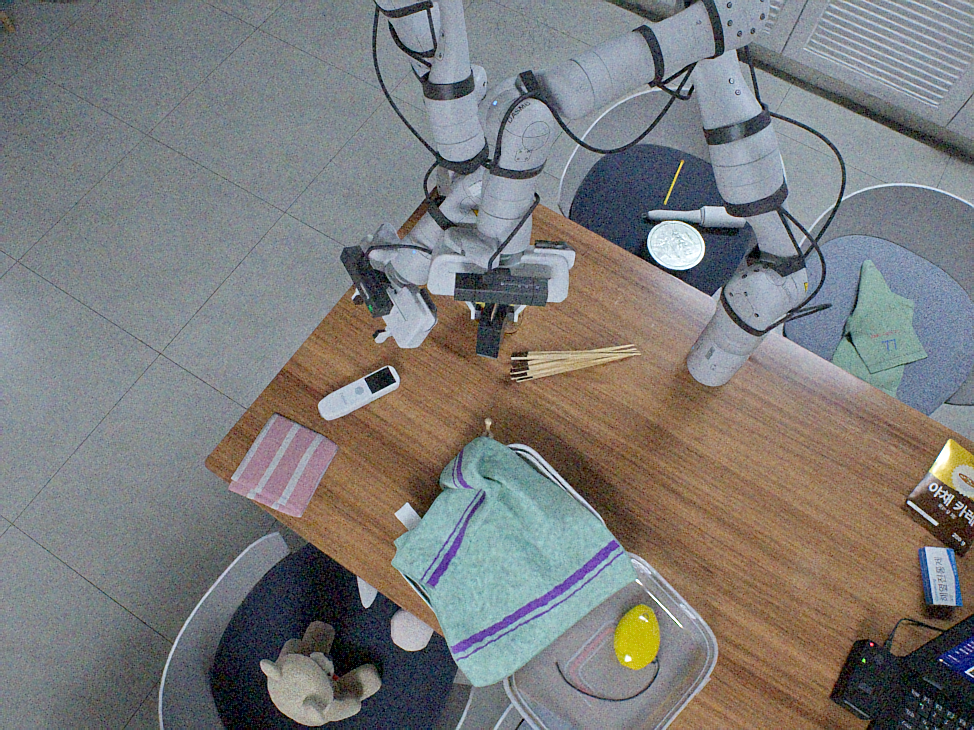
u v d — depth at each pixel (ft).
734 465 4.420
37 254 7.714
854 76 8.337
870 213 5.962
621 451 4.441
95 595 6.344
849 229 6.063
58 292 7.536
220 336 7.371
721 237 6.020
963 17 7.218
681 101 6.124
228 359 7.271
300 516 4.238
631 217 6.080
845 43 8.103
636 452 4.441
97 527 6.580
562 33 9.153
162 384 7.150
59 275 7.617
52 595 6.335
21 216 7.902
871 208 5.929
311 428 4.460
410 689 4.604
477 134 3.367
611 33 9.171
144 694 6.036
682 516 4.289
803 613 4.081
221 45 8.960
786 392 4.619
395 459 4.393
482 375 4.624
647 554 4.196
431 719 4.541
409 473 4.360
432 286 3.455
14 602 6.304
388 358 4.658
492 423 4.497
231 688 4.585
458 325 4.762
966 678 3.755
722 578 4.150
